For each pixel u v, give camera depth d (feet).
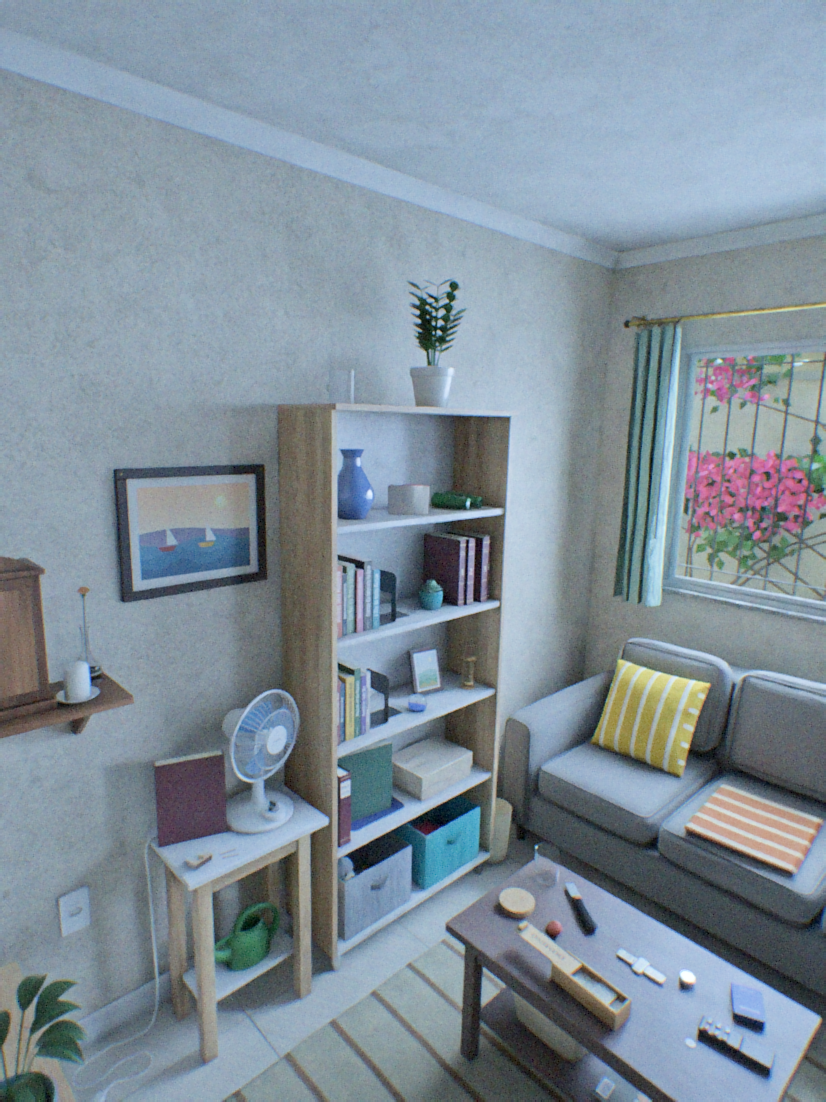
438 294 7.843
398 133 6.059
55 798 5.700
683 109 5.499
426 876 7.927
